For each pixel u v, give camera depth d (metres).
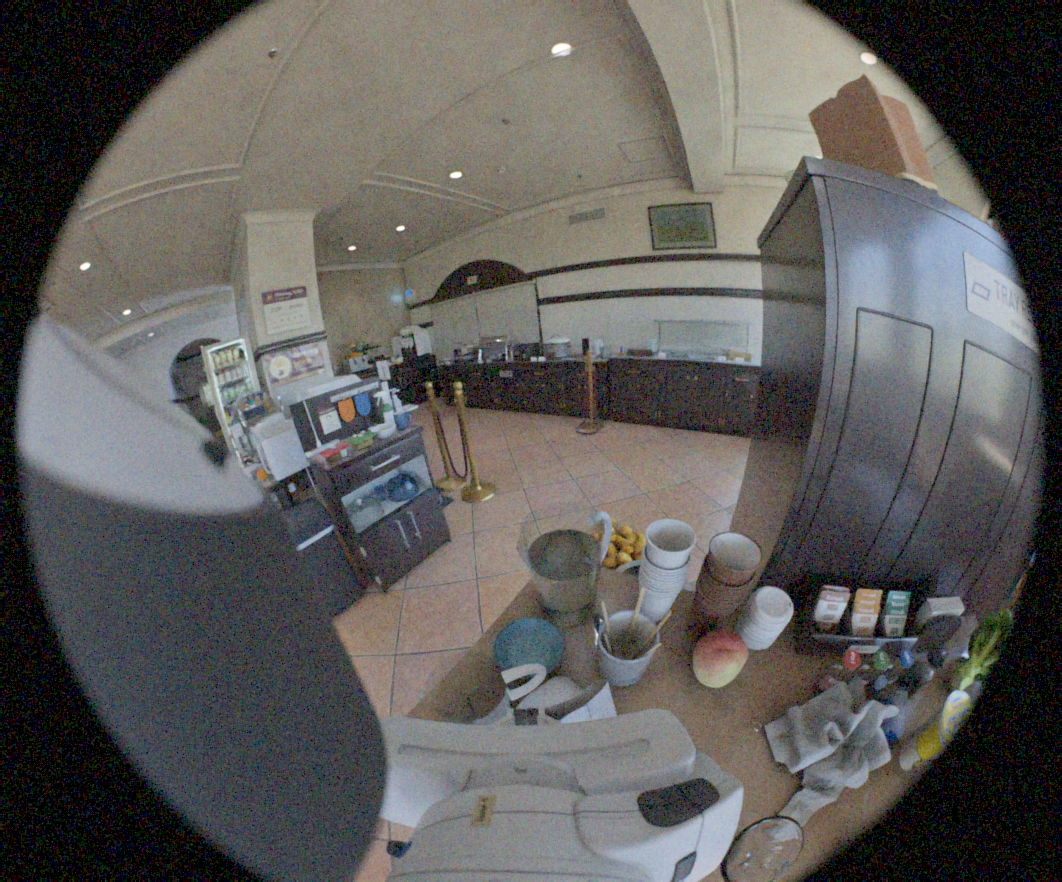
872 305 0.178
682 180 2.483
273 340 2.282
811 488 0.302
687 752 0.084
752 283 2.635
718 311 3.018
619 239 3.304
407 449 1.533
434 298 5.403
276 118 0.678
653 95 1.111
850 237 0.162
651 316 3.524
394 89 0.911
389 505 1.601
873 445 0.227
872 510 0.243
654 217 2.925
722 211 2.445
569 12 0.420
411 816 0.061
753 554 0.321
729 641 0.281
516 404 4.516
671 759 0.082
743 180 2.082
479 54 0.754
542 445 3.297
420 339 5.656
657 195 2.772
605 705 0.207
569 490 2.386
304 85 0.537
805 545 0.326
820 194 0.162
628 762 0.088
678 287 3.162
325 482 1.264
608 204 3.150
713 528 1.700
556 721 0.153
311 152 1.234
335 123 1.033
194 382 5.770
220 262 2.116
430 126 1.452
